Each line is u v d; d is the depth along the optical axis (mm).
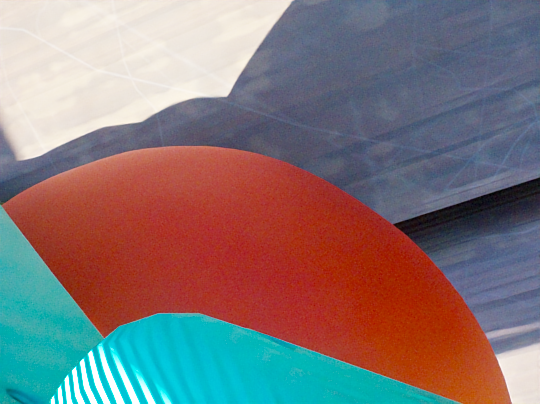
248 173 90
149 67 126
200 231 80
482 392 82
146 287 76
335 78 122
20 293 56
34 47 128
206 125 128
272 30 121
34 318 54
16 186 138
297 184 90
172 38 124
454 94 120
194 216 81
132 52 125
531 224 126
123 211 83
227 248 78
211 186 86
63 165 135
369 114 123
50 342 52
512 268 129
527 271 129
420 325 80
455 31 116
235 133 128
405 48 118
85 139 132
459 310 87
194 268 77
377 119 123
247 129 127
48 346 51
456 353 81
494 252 128
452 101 120
